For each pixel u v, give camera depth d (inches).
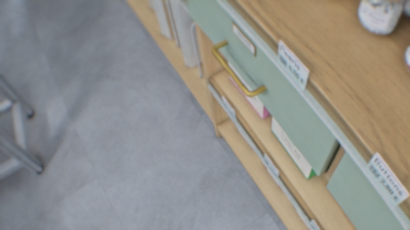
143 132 55.06
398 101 17.77
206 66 38.15
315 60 18.52
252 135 37.89
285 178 36.42
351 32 19.20
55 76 59.06
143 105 56.58
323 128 20.31
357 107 17.63
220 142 54.38
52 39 62.06
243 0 19.98
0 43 62.74
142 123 55.56
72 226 50.53
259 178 48.49
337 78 18.17
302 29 19.22
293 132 24.75
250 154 49.55
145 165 53.36
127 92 57.44
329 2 19.96
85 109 56.62
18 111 50.66
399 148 16.94
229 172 52.91
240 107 38.94
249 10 19.70
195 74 53.72
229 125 50.93
